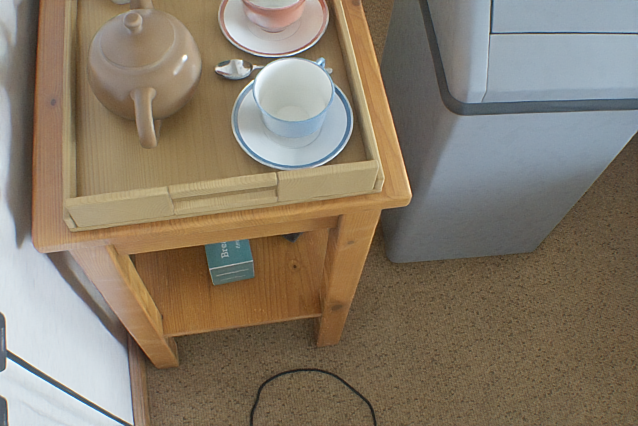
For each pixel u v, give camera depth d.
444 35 0.930
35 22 0.900
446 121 0.980
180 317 1.199
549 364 1.416
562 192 1.227
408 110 1.183
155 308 1.134
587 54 0.896
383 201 0.755
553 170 1.140
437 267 1.498
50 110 0.781
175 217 0.726
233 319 1.203
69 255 0.952
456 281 1.487
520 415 1.368
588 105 0.946
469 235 1.374
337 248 0.921
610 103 0.947
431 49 0.978
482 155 1.068
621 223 1.568
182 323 1.195
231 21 0.821
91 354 0.997
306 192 0.724
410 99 1.162
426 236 1.356
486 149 1.052
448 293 1.474
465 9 0.860
